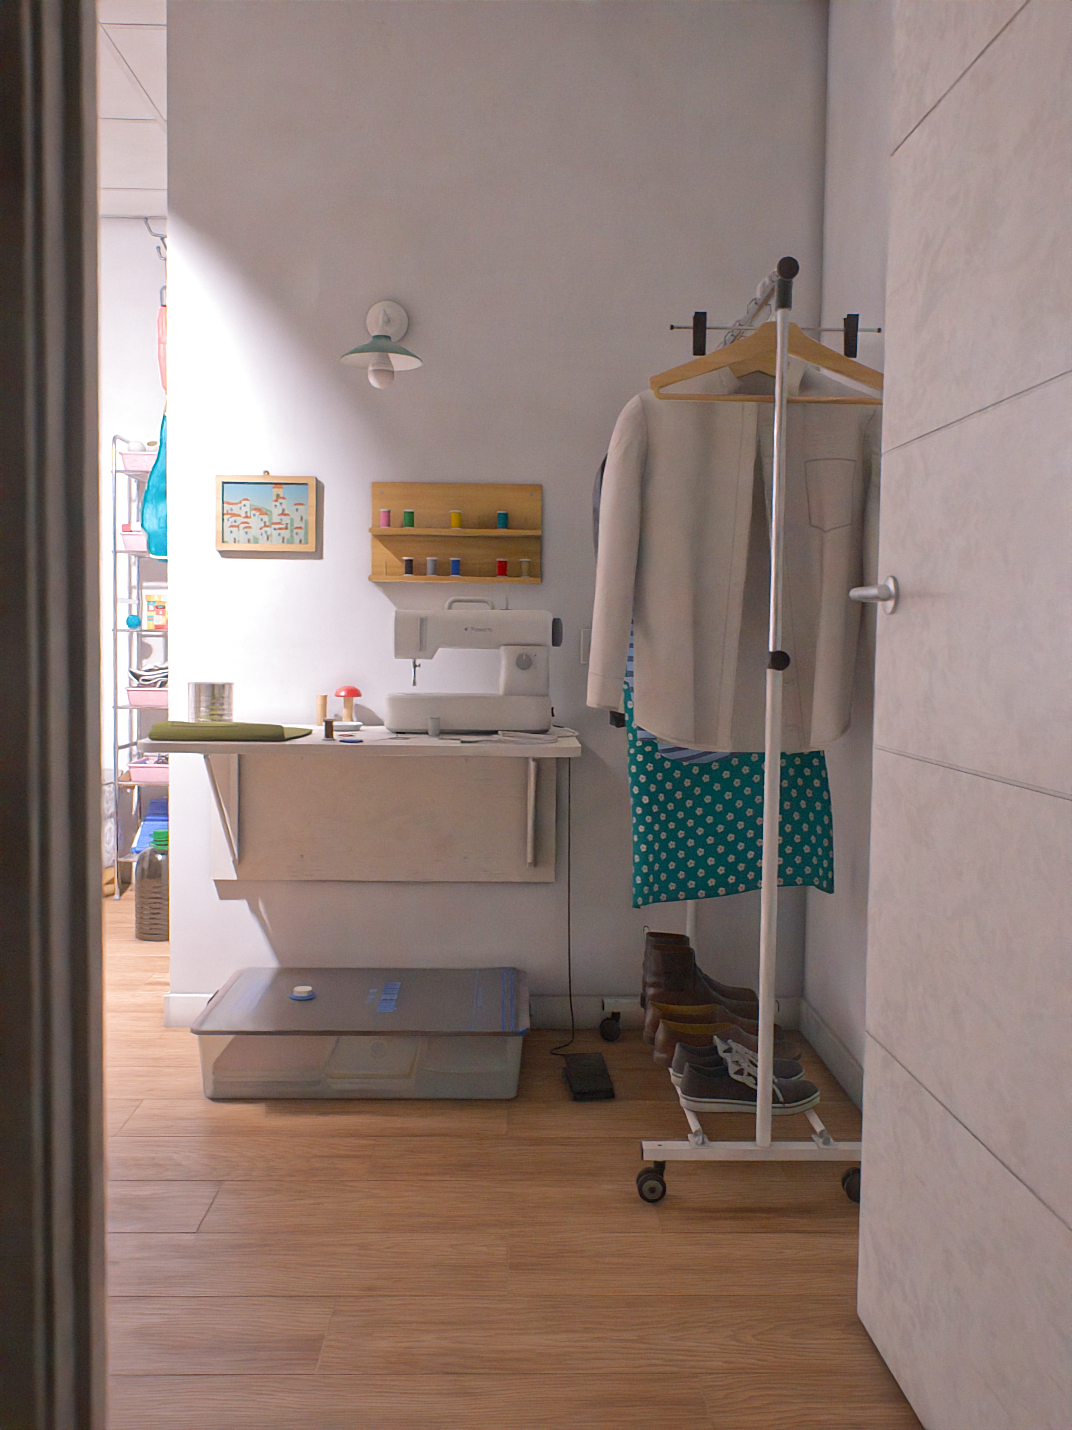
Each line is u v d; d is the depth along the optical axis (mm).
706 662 2315
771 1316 1790
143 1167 2262
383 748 2511
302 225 2983
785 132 3001
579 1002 3099
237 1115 2513
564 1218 2085
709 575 2305
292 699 3047
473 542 3026
